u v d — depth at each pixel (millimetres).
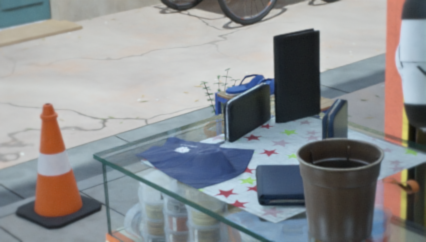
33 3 7487
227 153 2235
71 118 5452
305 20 7355
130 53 6688
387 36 3453
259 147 2267
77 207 4228
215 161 2137
